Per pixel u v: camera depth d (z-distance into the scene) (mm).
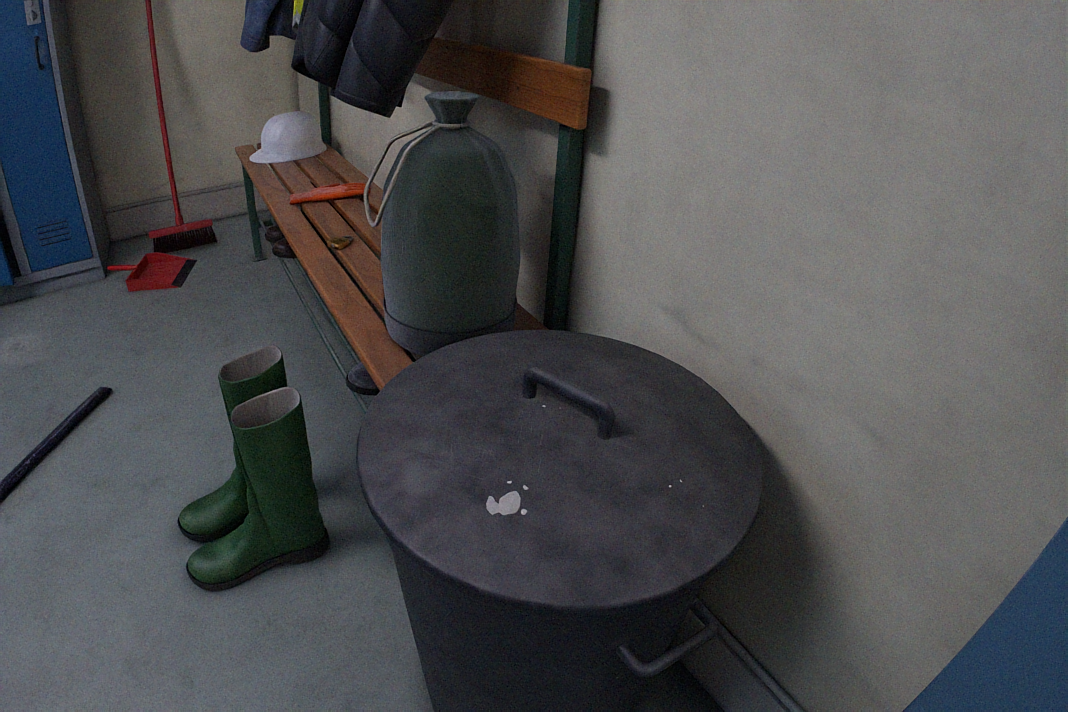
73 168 1882
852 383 633
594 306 1037
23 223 1865
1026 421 463
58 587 1029
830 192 599
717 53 673
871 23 498
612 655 595
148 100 2265
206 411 1532
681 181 788
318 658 991
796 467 731
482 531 540
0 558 1057
